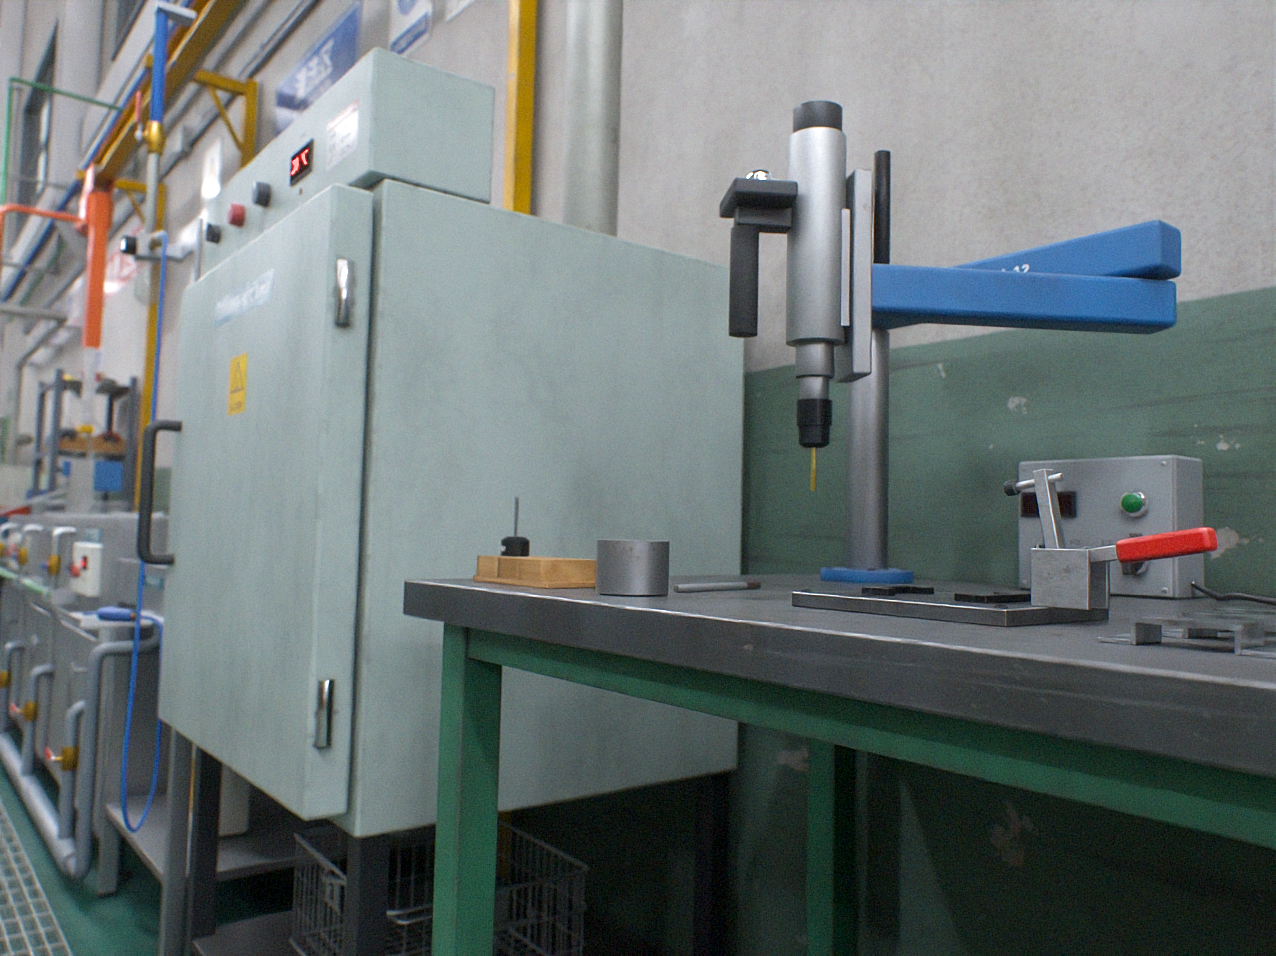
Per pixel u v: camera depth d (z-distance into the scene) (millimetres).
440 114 1319
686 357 1576
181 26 3605
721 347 1625
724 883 1595
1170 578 1030
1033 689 499
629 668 825
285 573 1277
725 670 676
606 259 1484
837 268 981
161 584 2051
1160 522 1042
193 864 1792
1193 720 438
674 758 1527
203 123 4876
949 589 1142
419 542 1275
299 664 1216
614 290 1491
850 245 991
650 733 1500
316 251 1259
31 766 3079
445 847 1047
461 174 1335
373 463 1242
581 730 1421
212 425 1597
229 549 1480
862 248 981
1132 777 496
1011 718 507
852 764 1424
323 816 1189
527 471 1382
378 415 1247
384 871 1239
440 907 1048
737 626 670
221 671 1474
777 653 639
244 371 1473
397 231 1274
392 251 1268
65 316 7478
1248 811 454
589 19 1689
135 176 6259
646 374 1523
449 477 1306
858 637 588
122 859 2485
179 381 1790
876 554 1281
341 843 2120
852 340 976
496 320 1360
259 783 1306
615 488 1477
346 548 1219
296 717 1213
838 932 1391
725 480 1618
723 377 1625
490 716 1060
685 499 1562
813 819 1422
